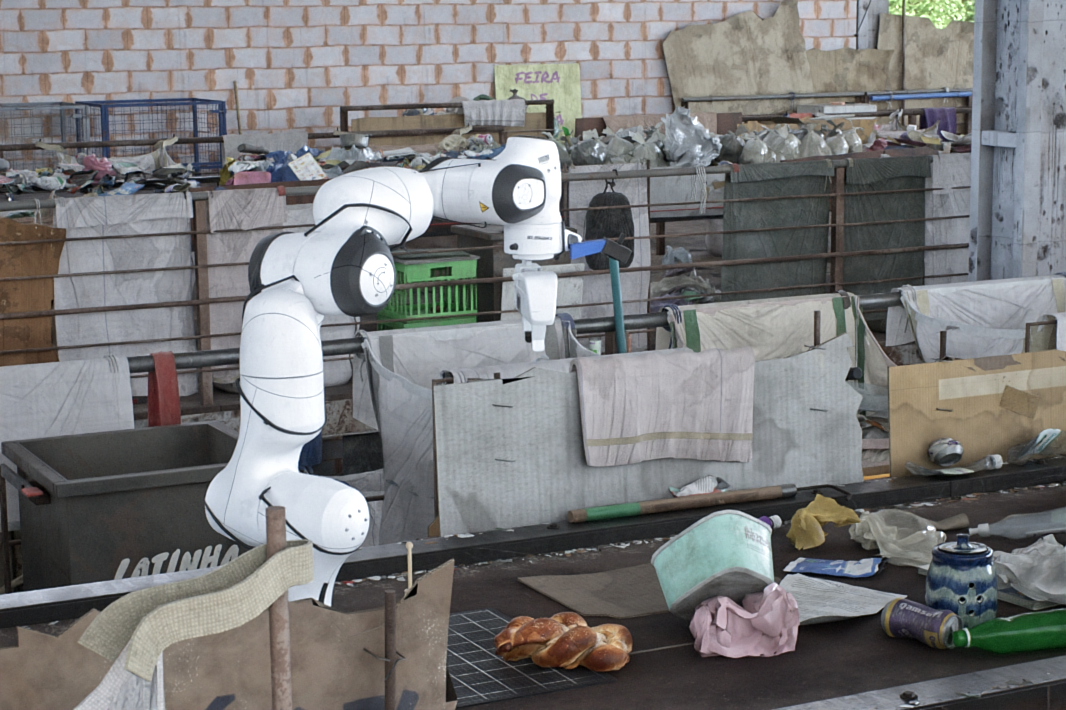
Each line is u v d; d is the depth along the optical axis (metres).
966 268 12.066
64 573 4.641
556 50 19.021
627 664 3.306
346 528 2.765
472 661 3.320
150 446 5.113
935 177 11.783
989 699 3.045
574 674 3.250
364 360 5.451
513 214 3.116
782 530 4.139
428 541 3.943
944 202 11.898
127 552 4.639
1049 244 11.390
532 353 5.645
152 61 17.380
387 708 2.543
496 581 3.793
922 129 16.919
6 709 2.369
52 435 5.088
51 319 9.789
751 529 3.436
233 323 10.127
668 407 4.181
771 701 3.123
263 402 2.777
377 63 18.269
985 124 11.541
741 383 4.253
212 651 2.468
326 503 2.761
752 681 3.217
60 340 9.766
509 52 18.816
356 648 2.554
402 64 18.374
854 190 11.621
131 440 5.089
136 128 17.404
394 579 3.814
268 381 2.770
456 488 4.015
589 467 4.141
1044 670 3.143
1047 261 11.401
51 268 9.683
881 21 20.496
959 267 12.030
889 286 11.847
